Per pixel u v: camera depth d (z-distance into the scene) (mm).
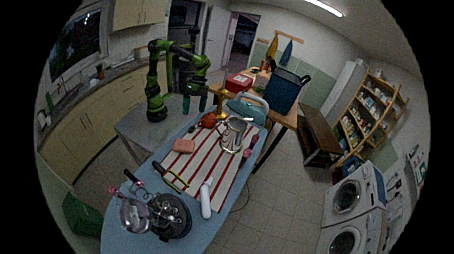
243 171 480
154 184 361
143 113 808
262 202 1196
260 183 1363
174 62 3734
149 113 759
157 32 1408
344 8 487
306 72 2648
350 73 1546
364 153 1299
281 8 1829
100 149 997
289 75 950
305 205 1203
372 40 606
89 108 700
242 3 2096
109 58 925
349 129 1722
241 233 924
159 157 441
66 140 425
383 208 321
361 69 1306
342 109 2050
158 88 674
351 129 1673
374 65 1149
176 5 2139
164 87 1749
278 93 777
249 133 638
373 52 915
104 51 804
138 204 148
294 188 1368
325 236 778
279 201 1224
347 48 1610
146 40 1329
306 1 964
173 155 462
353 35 1057
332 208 994
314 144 1814
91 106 720
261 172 1473
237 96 717
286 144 1912
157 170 385
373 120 1236
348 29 995
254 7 2081
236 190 418
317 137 1496
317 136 1513
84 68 588
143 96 1447
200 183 410
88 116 714
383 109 960
